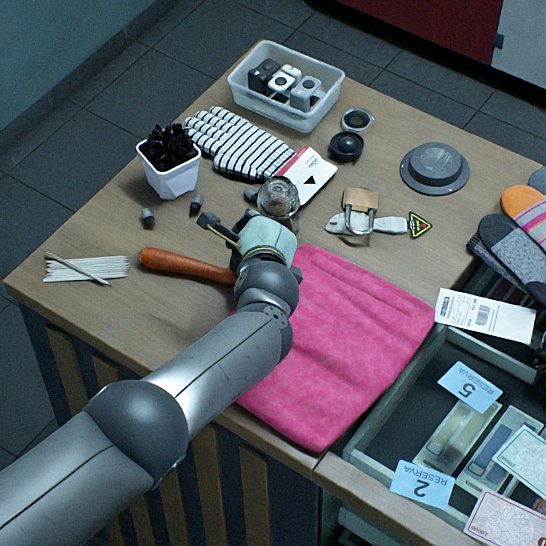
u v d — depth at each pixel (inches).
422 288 60.93
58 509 32.99
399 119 68.93
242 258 54.05
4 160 117.36
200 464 62.85
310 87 68.26
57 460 34.33
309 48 127.56
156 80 124.62
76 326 59.78
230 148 66.45
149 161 63.38
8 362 101.90
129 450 37.38
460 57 124.77
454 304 60.23
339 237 63.23
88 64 123.18
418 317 58.65
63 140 119.08
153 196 65.31
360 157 67.02
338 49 127.40
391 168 66.43
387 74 124.75
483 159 66.75
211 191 65.50
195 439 60.80
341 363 57.02
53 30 115.97
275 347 47.10
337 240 63.09
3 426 97.85
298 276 55.70
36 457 34.39
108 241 63.25
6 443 96.82
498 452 54.76
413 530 52.31
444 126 68.49
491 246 61.32
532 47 114.77
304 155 65.81
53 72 119.00
